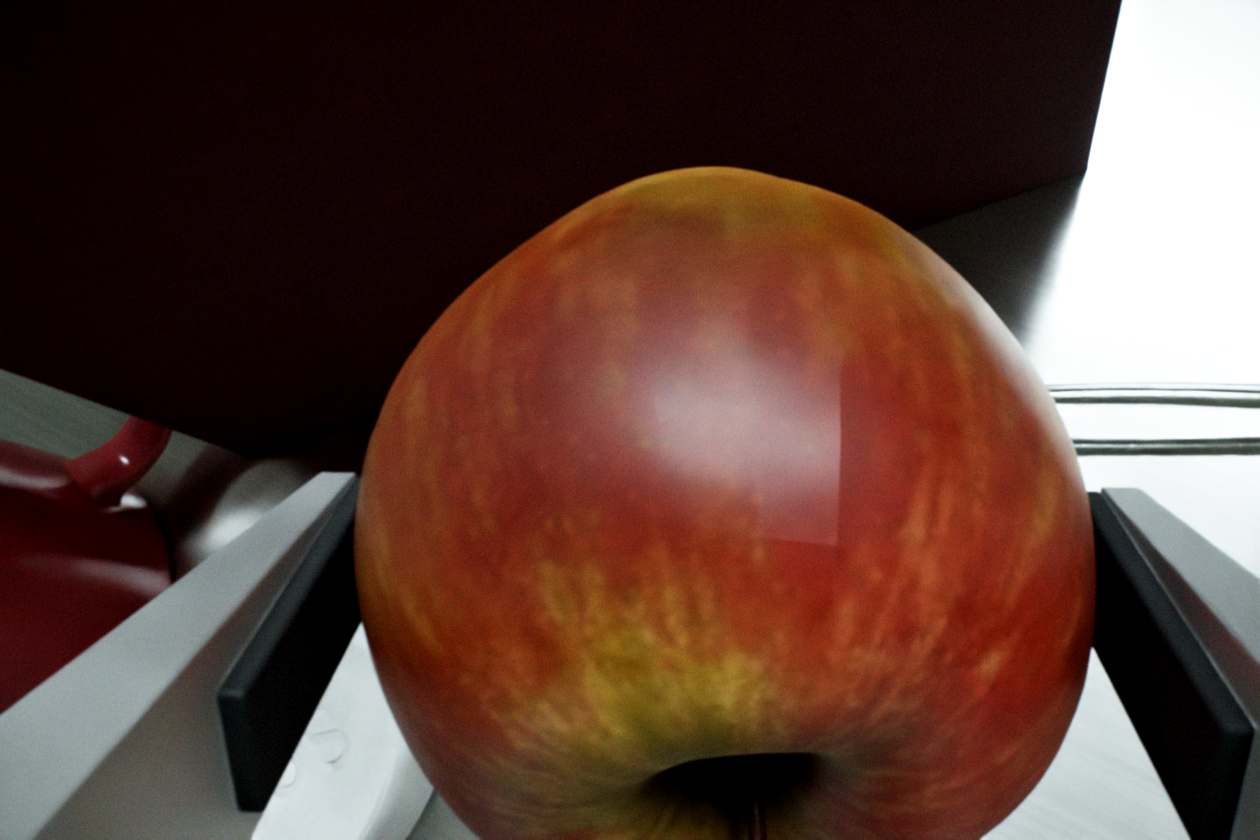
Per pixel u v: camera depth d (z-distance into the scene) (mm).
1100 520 95
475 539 77
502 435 78
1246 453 250
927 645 74
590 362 77
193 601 80
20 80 161
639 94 200
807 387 74
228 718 76
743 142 223
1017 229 276
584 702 74
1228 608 78
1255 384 248
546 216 232
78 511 291
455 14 169
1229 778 72
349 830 260
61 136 174
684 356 75
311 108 182
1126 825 240
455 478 79
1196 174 267
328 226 216
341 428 315
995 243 277
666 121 210
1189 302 261
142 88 168
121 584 297
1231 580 82
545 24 176
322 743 267
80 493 297
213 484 322
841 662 72
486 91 189
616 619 73
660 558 72
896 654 73
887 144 238
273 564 86
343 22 165
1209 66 272
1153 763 82
